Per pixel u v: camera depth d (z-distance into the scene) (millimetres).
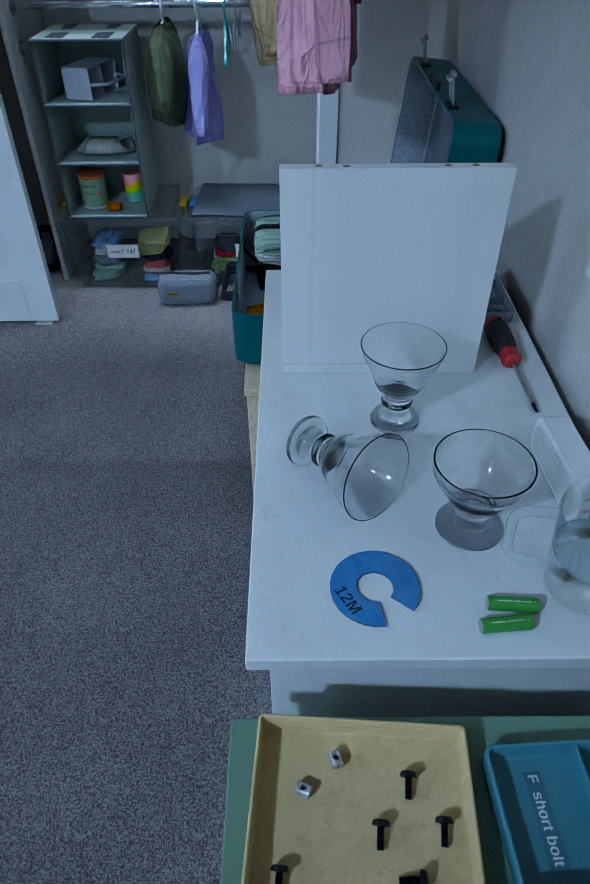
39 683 1393
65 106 2221
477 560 690
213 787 1237
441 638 622
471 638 621
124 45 2135
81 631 1486
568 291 916
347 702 670
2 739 1305
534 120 1039
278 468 795
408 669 629
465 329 893
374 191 769
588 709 683
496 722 572
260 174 2832
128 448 1944
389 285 849
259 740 537
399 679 641
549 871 485
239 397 2124
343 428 849
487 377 931
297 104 2650
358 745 554
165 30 2159
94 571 1611
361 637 623
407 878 476
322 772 538
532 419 861
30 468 1882
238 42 2506
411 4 1796
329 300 863
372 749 552
